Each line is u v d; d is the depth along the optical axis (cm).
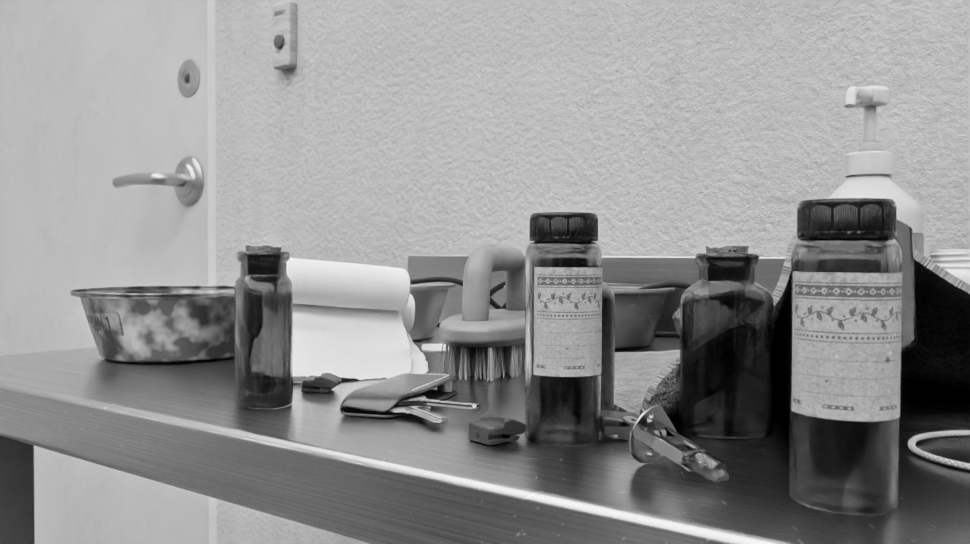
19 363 61.7
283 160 119.9
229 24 126.9
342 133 112.7
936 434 37.3
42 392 49.7
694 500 28.0
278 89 120.4
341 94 112.7
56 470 163.0
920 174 71.1
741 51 80.1
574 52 91.1
